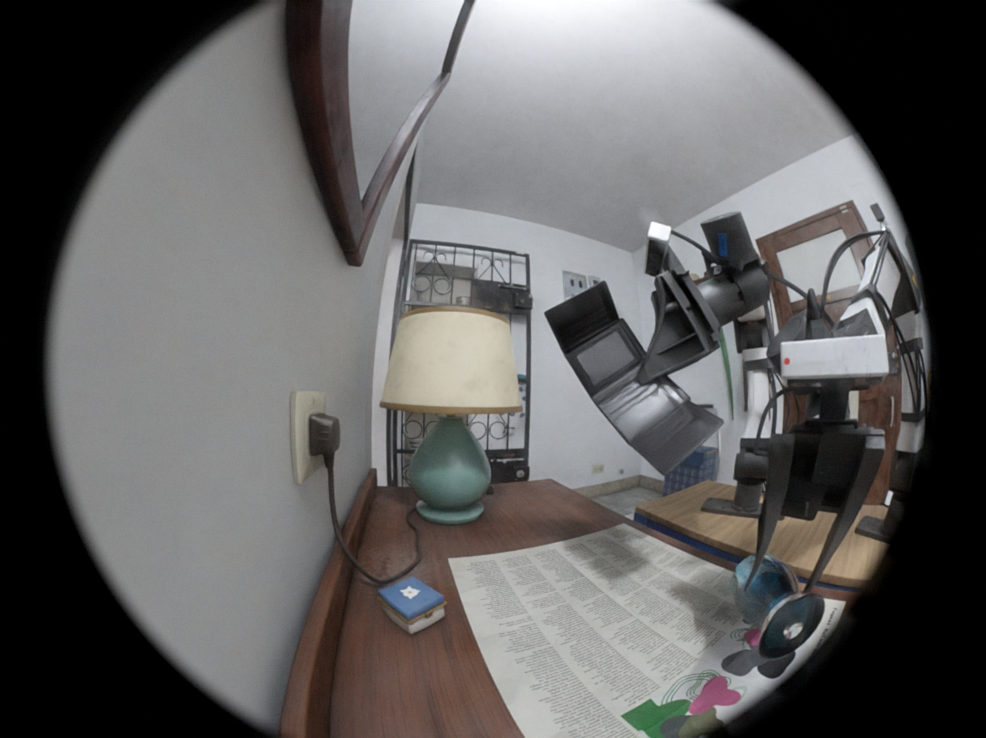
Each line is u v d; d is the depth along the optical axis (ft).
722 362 4.600
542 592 0.725
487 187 5.202
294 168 0.395
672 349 0.788
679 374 5.840
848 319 0.314
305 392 0.680
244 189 0.260
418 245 5.630
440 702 0.230
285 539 0.461
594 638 0.447
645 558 0.841
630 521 1.240
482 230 6.100
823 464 0.233
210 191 0.181
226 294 0.301
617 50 1.407
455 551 1.035
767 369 1.093
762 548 0.280
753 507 0.965
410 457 5.297
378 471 4.865
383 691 0.235
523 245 6.363
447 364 1.235
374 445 4.906
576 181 4.744
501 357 1.372
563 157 4.079
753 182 2.906
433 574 0.837
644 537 1.027
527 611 0.622
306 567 0.529
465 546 1.087
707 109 1.833
